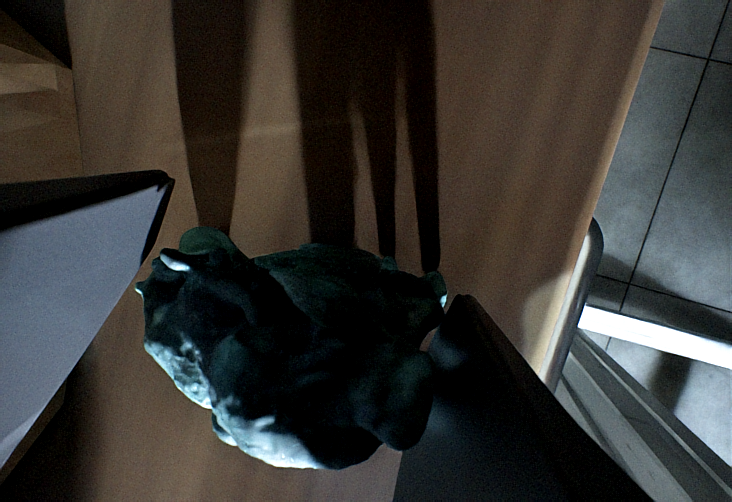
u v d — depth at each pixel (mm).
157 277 66
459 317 67
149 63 91
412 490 58
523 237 81
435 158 83
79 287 51
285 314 63
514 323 83
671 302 804
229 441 53
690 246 794
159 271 66
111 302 61
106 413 97
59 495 100
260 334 52
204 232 83
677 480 179
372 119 84
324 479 90
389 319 52
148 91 91
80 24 92
